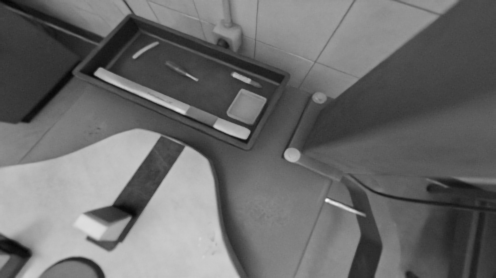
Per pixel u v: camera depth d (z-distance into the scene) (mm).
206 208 239
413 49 147
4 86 816
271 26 431
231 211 317
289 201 323
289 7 367
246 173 335
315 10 350
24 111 924
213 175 254
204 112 351
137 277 217
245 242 304
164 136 266
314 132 313
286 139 355
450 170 146
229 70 389
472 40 96
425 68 121
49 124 984
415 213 892
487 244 670
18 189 242
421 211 895
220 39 478
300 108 374
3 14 717
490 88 76
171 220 235
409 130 118
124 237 228
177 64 391
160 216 236
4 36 746
